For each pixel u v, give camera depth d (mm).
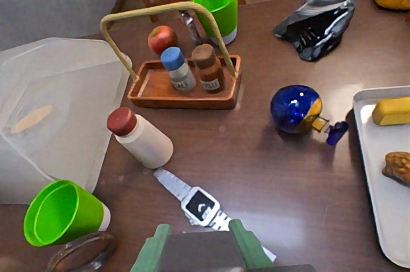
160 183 355
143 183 365
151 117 429
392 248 231
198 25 522
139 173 376
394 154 243
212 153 352
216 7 450
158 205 338
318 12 373
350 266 238
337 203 268
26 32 1514
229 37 443
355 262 238
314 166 296
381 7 385
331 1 375
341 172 283
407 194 249
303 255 254
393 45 344
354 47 364
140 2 2277
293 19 404
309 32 379
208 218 294
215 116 384
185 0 917
